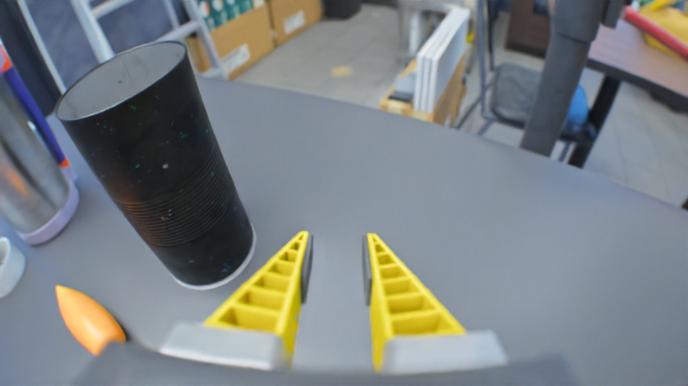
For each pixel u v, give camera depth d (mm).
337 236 332
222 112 507
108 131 165
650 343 207
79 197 407
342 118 465
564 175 360
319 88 2016
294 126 461
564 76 399
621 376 196
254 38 2259
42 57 1207
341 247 323
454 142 414
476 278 286
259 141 446
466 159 391
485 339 66
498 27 2664
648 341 208
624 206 316
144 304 291
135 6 1518
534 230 312
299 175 395
